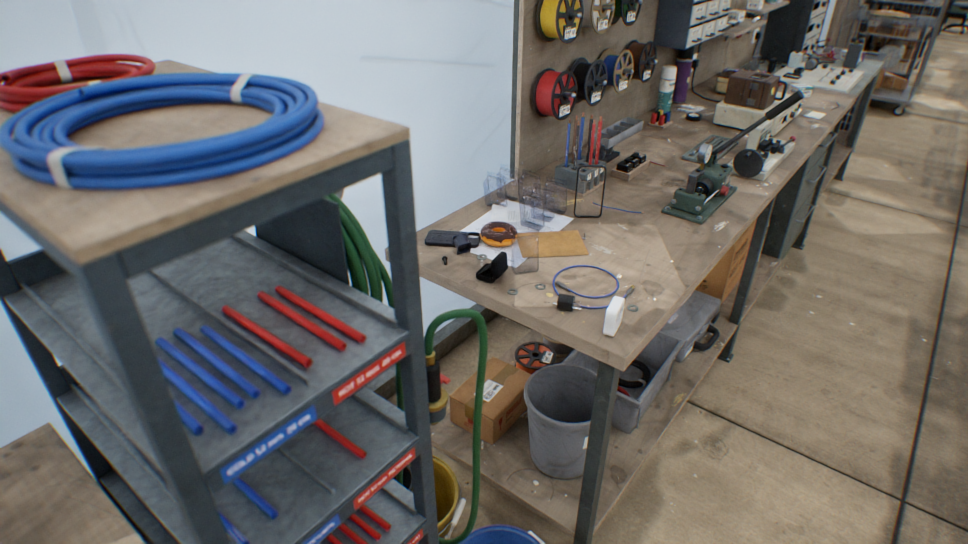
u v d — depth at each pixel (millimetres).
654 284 1463
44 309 872
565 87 1871
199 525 654
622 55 2296
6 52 1098
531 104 1906
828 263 3284
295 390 744
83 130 699
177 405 704
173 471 603
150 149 548
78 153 546
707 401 2367
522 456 1880
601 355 1268
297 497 864
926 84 6726
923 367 2540
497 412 1880
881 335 2732
